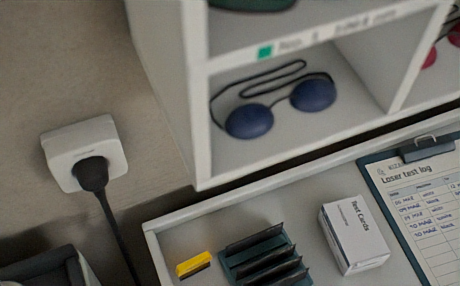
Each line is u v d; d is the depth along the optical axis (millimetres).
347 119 409
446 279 674
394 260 691
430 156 779
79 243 768
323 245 702
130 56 500
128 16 445
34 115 512
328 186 755
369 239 660
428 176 763
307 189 752
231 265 662
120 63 502
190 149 349
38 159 570
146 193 729
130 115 573
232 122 394
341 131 403
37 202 637
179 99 325
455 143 798
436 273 678
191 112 301
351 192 750
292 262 636
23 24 423
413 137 808
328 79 434
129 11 426
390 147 796
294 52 451
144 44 403
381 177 761
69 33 449
